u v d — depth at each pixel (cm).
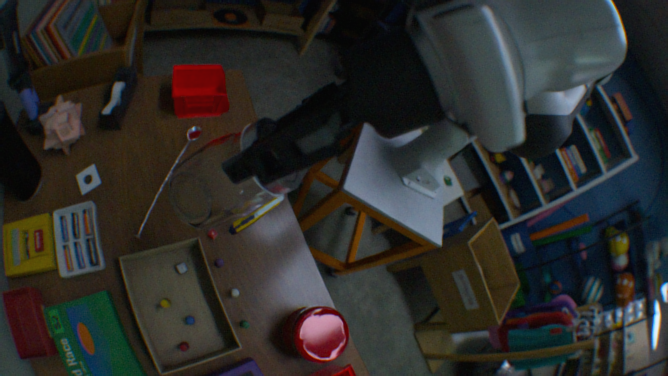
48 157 26.4
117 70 36.5
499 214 226.8
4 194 16.1
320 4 189.9
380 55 13.1
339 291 131.3
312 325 37.9
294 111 16.0
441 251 119.1
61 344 15.7
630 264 106.0
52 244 22.0
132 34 51.5
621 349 150.7
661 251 66.6
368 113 14.5
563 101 16.3
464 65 7.9
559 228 150.3
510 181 205.8
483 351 162.4
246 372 31.2
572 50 8.2
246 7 171.0
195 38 153.6
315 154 13.4
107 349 21.3
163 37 137.9
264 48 186.7
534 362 79.6
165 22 117.5
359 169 69.9
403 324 141.6
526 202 204.5
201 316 34.9
